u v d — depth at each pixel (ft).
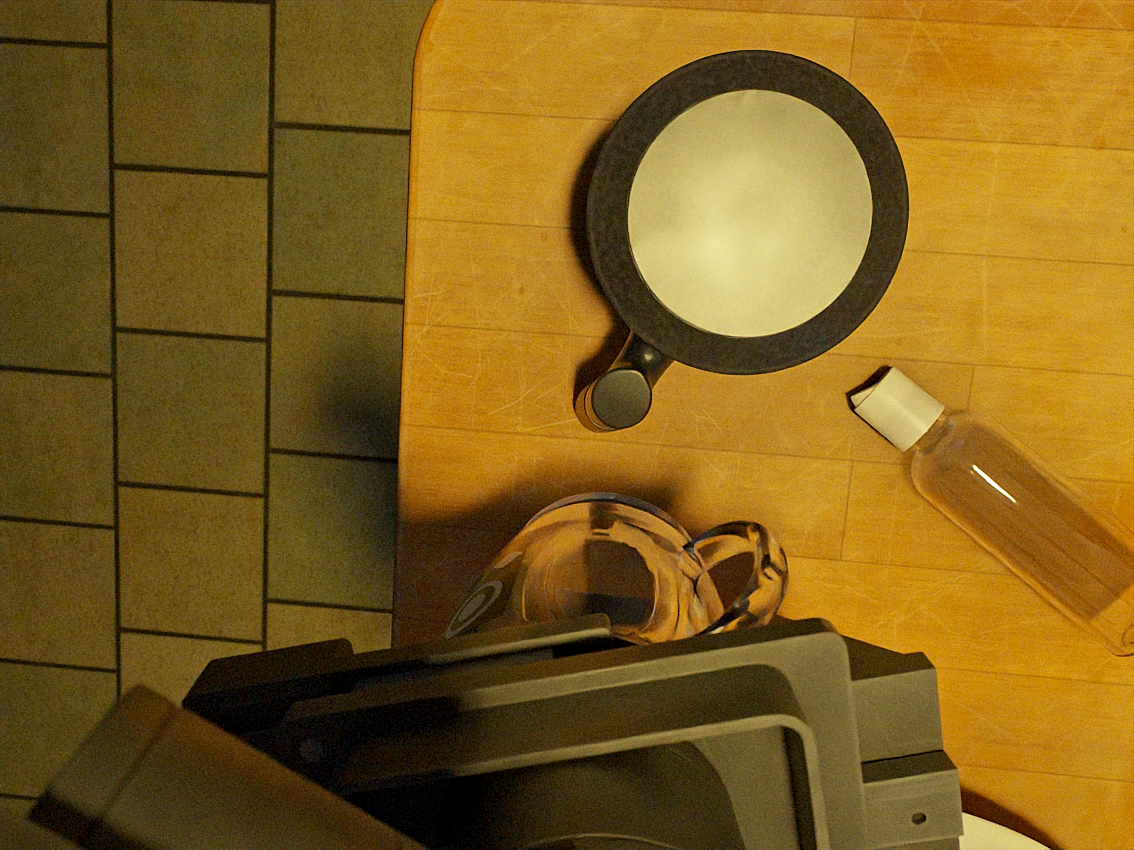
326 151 4.078
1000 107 1.211
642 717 0.566
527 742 0.562
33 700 4.627
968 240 1.241
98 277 4.250
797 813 0.623
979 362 1.266
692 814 0.531
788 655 0.601
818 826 0.562
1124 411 1.262
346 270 4.157
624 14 1.228
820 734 0.614
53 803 0.301
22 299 4.294
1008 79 1.205
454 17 1.245
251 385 4.278
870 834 0.695
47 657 4.583
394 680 0.654
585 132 1.256
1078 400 1.264
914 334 1.266
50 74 4.116
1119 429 1.266
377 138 4.053
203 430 4.331
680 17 1.223
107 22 4.067
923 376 1.275
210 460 4.352
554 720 0.579
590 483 1.335
